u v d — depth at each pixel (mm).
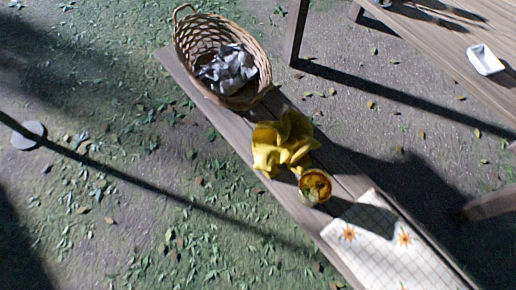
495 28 997
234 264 1357
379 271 945
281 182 1062
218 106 1185
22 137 1577
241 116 1176
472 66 922
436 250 979
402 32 987
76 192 1472
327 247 976
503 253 1405
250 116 1170
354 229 997
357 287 929
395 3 1026
